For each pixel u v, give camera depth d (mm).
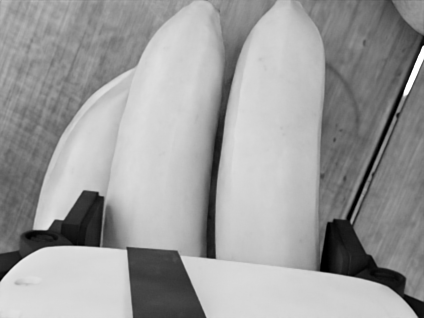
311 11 332
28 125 367
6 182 370
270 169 254
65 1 361
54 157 333
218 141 343
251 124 263
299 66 275
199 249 270
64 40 362
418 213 322
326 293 185
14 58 368
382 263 326
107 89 330
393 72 324
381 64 325
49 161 365
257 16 338
